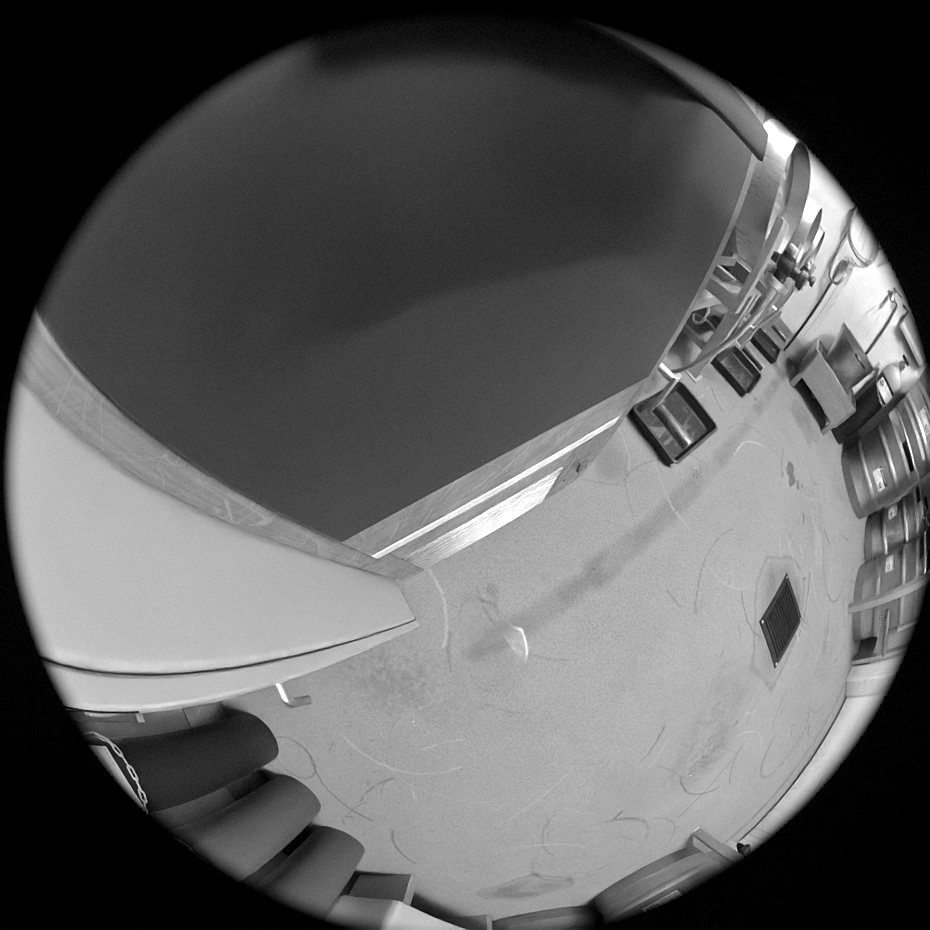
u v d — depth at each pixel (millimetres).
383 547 282
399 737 401
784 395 732
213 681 64
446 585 528
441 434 160
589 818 277
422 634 491
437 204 56
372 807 309
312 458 117
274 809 183
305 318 66
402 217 55
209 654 71
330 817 274
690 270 130
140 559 57
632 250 99
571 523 569
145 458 59
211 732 233
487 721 417
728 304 251
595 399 239
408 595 521
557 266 94
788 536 508
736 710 339
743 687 364
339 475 139
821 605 387
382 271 67
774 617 421
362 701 431
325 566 250
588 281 109
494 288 93
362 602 288
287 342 69
